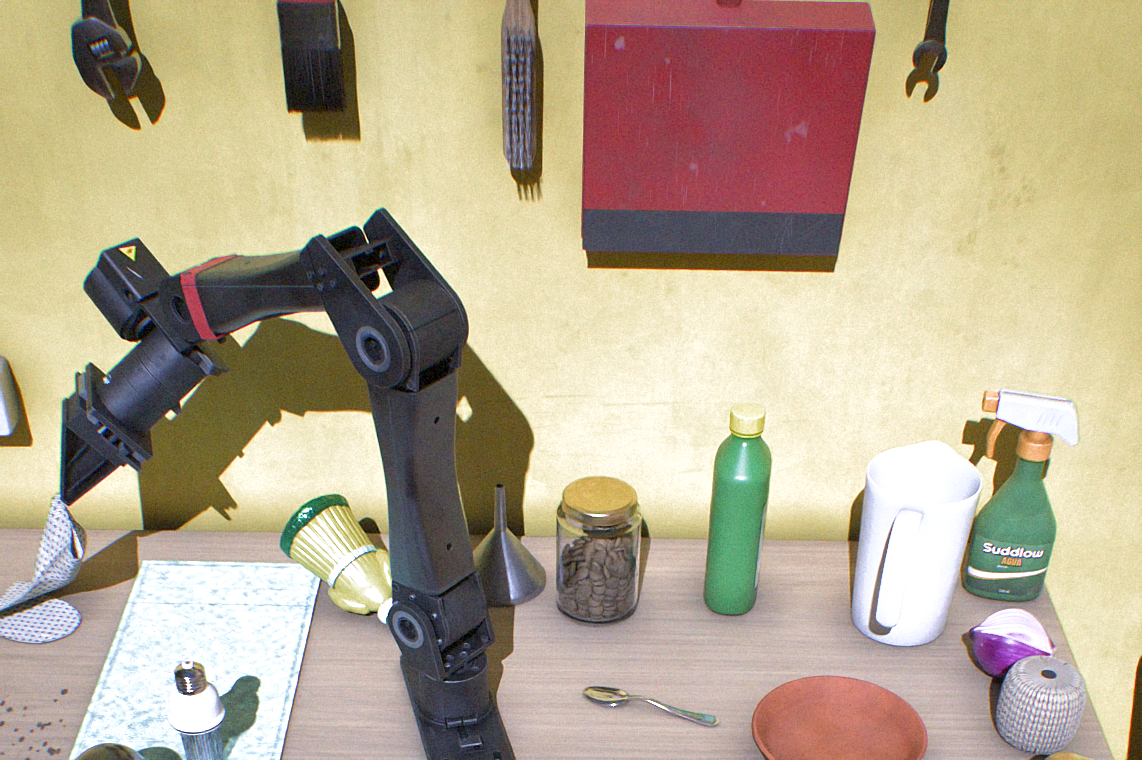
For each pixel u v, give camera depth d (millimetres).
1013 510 1570
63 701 1481
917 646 1573
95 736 1436
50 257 1521
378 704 1487
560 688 1511
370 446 1659
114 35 1340
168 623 1570
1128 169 1466
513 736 1455
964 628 1598
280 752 1425
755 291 1545
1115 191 1480
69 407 1462
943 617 1566
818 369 1601
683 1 1336
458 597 1384
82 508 1709
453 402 1285
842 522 1722
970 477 1516
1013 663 1493
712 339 1579
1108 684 1872
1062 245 1515
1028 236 1509
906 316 1563
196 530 1728
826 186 1426
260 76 1410
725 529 1536
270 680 1505
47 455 1665
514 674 1526
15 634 1554
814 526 1725
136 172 1467
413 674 1506
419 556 1339
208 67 1405
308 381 1609
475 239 1510
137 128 1440
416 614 1365
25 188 1477
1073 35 1388
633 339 1579
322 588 1629
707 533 1731
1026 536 1579
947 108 1429
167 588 1616
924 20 1379
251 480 1686
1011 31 1386
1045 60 1402
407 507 1314
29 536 1693
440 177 1470
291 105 1383
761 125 1380
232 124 1438
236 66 1404
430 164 1462
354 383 1610
